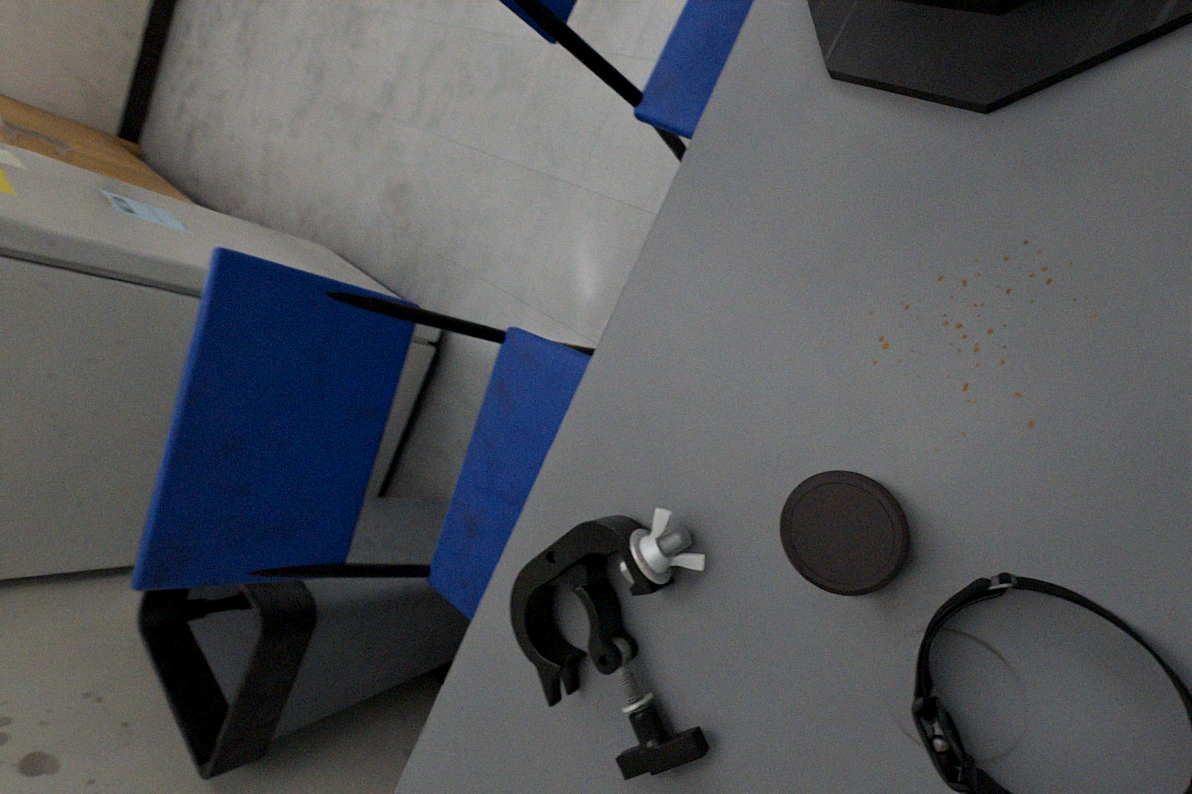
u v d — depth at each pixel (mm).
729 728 332
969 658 271
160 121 3089
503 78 1584
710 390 356
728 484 345
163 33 3122
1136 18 249
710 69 695
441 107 1728
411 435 1676
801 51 342
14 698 956
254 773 1010
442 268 1661
